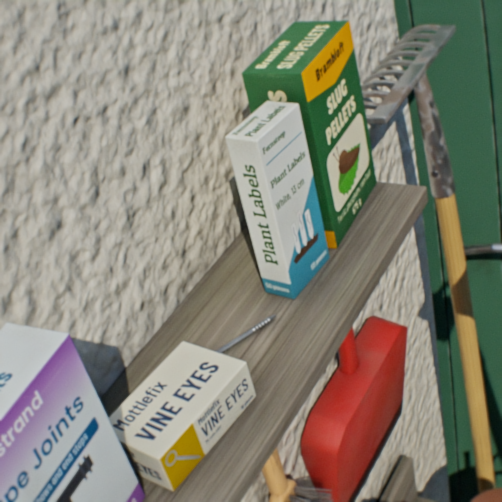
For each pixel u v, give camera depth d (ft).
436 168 3.339
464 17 3.882
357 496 3.566
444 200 3.417
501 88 4.050
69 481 1.569
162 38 2.161
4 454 1.399
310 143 2.238
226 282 2.412
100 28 1.953
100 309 2.093
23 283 1.850
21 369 1.487
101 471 1.663
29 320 1.880
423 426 4.543
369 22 3.260
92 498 1.639
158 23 2.138
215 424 1.893
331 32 2.306
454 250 3.549
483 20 3.870
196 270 2.439
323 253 2.361
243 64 2.512
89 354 2.076
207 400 1.868
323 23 2.378
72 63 1.890
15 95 1.753
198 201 2.403
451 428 5.605
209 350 2.008
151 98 2.158
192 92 2.309
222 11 2.379
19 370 1.486
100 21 1.949
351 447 3.240
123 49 2.036
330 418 3.119
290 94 2.171
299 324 2.191
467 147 4.306
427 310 4.309
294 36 2.338
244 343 2.178
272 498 2.897
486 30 3.894
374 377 3.268
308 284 2.321
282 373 2.054
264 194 2.100
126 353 2.205
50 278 1.924
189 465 1.842
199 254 2.442
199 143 2.370
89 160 1.988
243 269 2.446
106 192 2.057
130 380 2.155
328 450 3.093
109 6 1.968
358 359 3.306
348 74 2.383
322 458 3.135
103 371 2.131
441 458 4.976
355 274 2.310
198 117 2.349
